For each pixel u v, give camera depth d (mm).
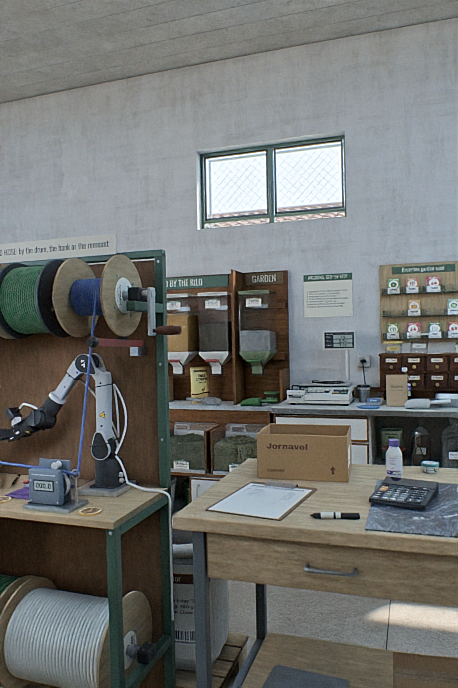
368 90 3726
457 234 3566
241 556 1430
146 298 1656
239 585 2925
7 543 2056
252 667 1861
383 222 3713
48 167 4558
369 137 3730
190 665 1947
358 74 3745
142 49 3877
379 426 3715
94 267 1912
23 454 2024
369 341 3758
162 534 1823
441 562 1273
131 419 1877
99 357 1836
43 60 3991
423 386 3434
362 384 3624
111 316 1608
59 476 1595
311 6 3400
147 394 1856
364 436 3178
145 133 4267
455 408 3107
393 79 3672
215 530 1425
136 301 1630
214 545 1454
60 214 4528
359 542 1308
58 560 1984
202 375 3972
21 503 1667
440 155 3588
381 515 1421
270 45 3861
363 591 1332
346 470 1757
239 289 3922
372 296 3746
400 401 3243
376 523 1362
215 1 3330
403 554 1300
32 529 2018
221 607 2007
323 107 3825
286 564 1392
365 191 3747
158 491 1762
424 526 1331
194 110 4133
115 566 1494
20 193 4652
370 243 3743
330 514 1410
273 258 3961
